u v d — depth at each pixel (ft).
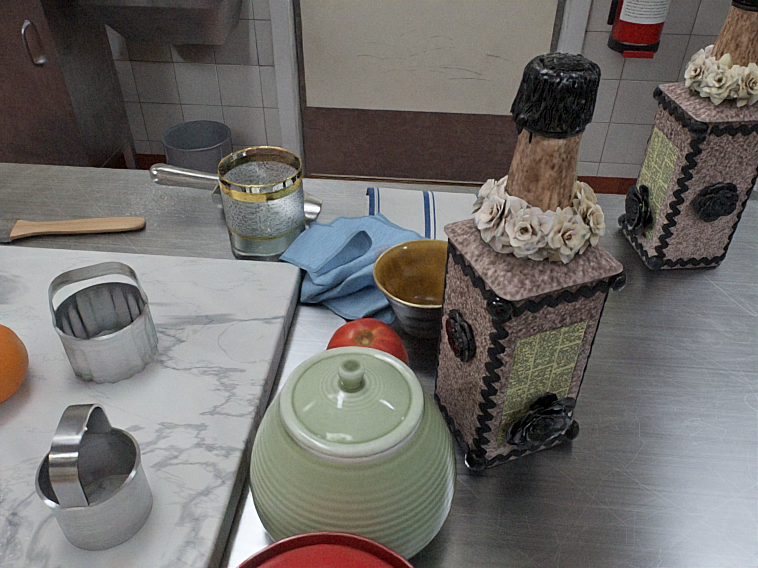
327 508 1.109
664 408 1.607
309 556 1.018
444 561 1.292
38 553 1.212
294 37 7.357
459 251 1.276
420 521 1.161
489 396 1.318
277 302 1.789
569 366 1.342
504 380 1.285
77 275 1.458
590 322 1.274
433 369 1.707
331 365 1.212
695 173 1.836
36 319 1.728
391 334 1.555
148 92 7.782
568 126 1.041
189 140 7.860
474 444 1.430
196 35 6.503
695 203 1.875
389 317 1.862
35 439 1.419
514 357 1.252
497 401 1.323
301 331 1.820
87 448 1.280
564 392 1.394
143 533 1.245
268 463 1.172
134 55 7.514
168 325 1.712
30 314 1.744
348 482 1.097
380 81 7.617
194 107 7.847
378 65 7.502
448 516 1.370
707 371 1.707
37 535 1.241
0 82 6.653
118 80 7.592
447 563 1.289
